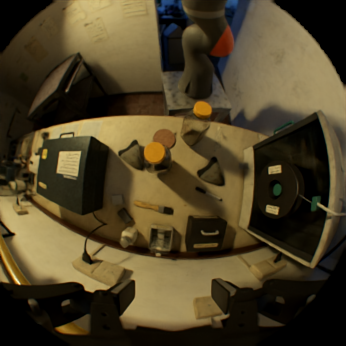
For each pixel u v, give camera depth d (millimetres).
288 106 374
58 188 342
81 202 329
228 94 1323
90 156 369
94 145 385
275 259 197
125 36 554
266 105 614
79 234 419
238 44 651
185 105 602
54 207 495
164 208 457
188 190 468
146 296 180
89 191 373
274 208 192
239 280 204
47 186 348
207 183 467
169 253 417
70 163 349
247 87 830
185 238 426
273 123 574
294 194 133
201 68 408
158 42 661
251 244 408
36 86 740
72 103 653
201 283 234
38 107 460
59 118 851
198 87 526
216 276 257
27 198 472
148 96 1539
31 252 131
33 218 325
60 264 181
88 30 347
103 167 469
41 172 360
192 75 466
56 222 430
